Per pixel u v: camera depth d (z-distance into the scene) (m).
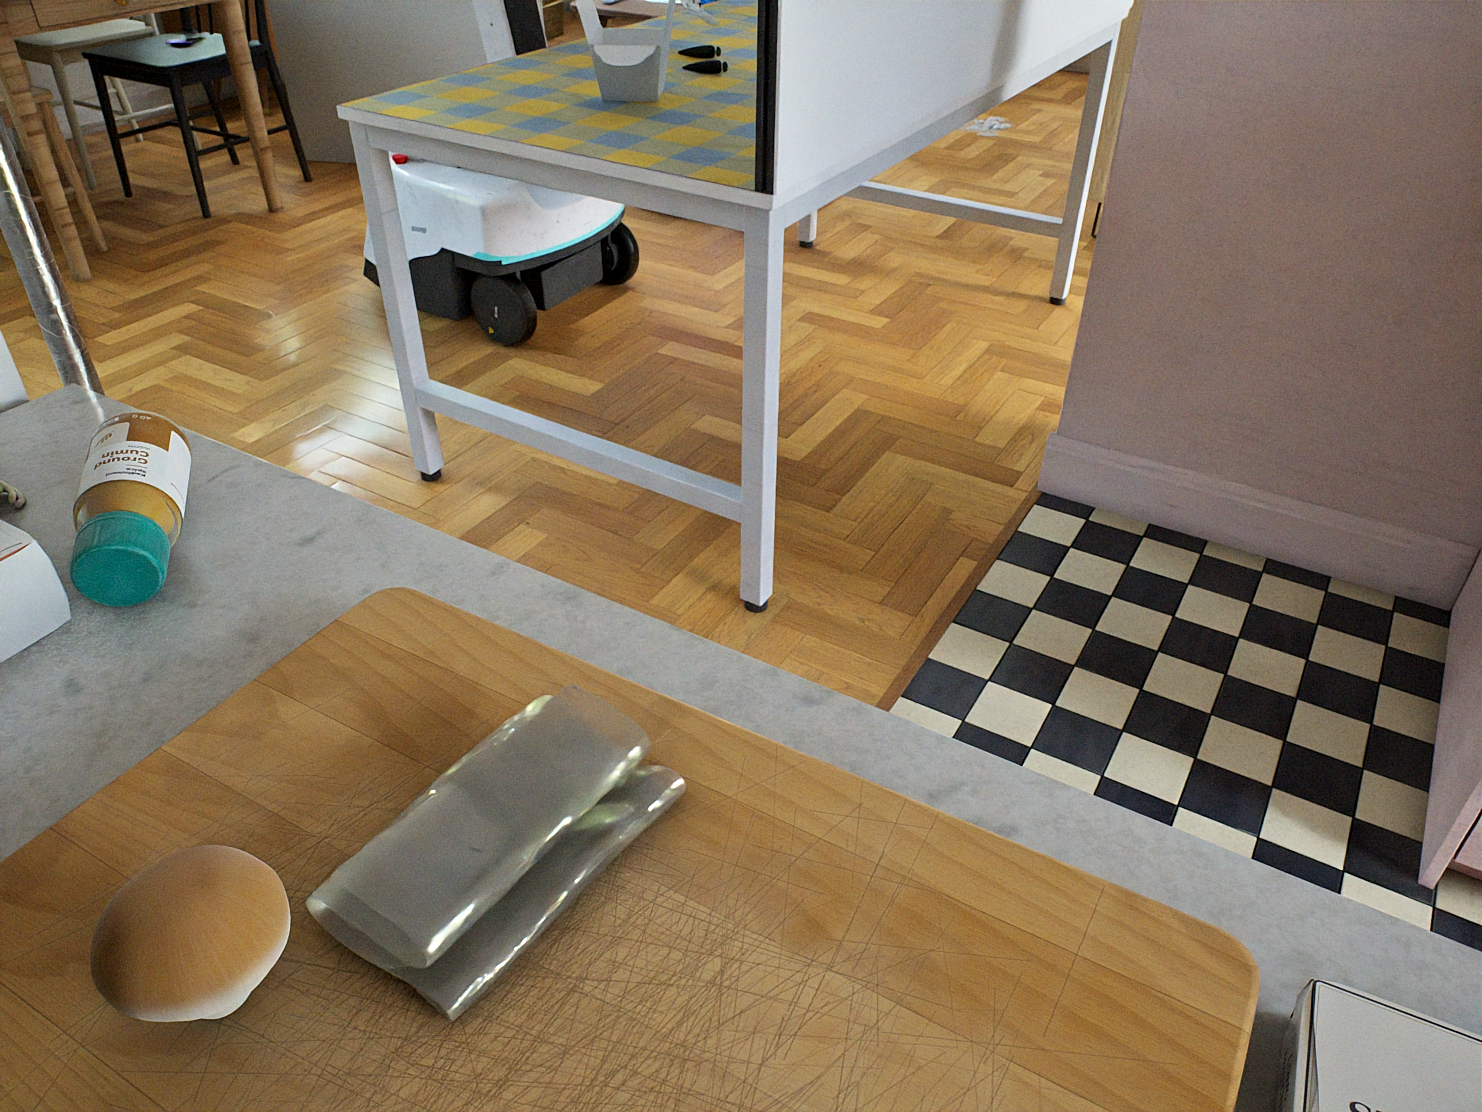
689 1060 0.300
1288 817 1.548
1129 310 1.966
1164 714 1.714
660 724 0.404
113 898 0.293
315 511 0.553
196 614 0.486
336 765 0.387
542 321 2.895
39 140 2.885
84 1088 0.293
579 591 0.501
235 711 0.409
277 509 0.554
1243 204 1.781
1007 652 1.832
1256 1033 0.328
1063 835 0.388
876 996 0.316
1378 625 1.892
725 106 1.834
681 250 3.314
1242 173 1.759
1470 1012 0.334
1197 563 2.038
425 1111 0.289
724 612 1.914
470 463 2.313
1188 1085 0.295
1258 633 1.874
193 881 0.292
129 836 0.362
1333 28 1.601
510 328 2.716
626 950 0.328
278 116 4.520
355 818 0.368
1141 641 1.856
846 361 2.710
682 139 1.675
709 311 2.951
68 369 0.721
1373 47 1.588
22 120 2.834
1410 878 1.465
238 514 0.550
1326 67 1.630
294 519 0.547
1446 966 0.347
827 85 1.481
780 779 0.383
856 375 2.649
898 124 1.708
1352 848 1.505
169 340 2.792
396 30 3.707
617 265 3.056
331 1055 0.301
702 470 2.294
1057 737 1.673
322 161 4.023
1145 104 1.783
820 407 2.518
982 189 3.791
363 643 0.440
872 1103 0.291
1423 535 1.890
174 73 3.294
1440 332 1.726
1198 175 1.795
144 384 2.597
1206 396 1.971
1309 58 1.635
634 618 0.485
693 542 2.084
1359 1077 0.296
